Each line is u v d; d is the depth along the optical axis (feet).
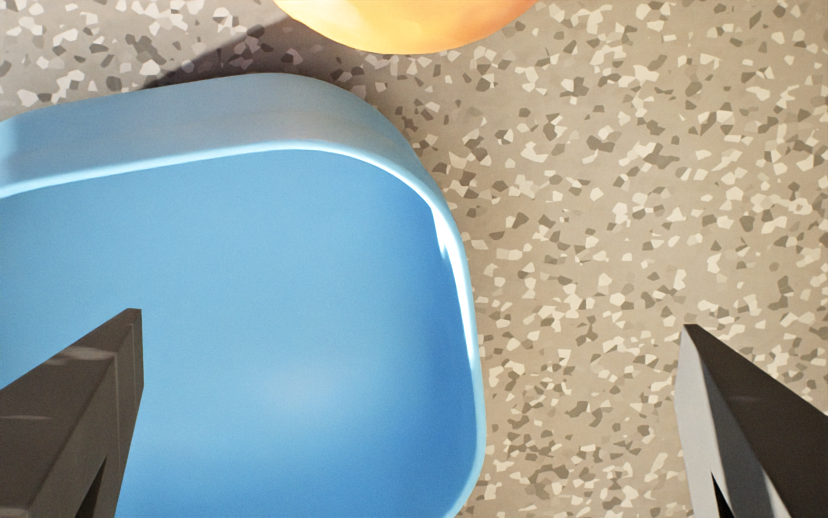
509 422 1.567
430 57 1.394
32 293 1.430
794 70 1.434
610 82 1.421
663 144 1.453
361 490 1.468
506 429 1.570
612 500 1.620
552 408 1.565
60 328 1.450
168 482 1.488
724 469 0.758
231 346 1.478
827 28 1.419
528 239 1.481
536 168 1.451
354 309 1.468
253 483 1.486
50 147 1.267
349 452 1.488
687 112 1.441
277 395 1.496
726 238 1.502
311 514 1.464
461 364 1.378
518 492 1.604
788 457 0.717
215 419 1.496
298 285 1.457
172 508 1.478
